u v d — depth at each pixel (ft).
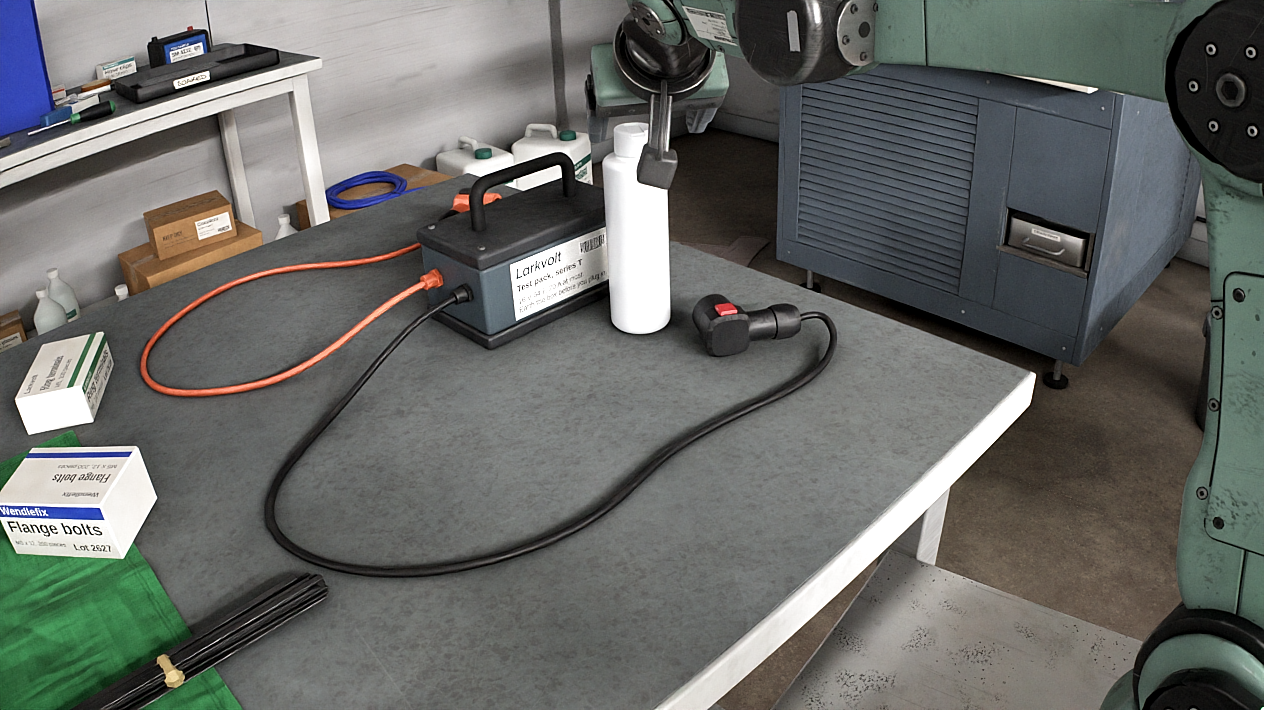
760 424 2.102
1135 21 0.823
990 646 1.779
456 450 2.056
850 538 1.747
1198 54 0.630
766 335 2.371
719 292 2.702
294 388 2.316
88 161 7.335
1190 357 7.122
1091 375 6.958
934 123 6.603
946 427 2.054
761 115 12.532
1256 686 0.760
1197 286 8.313
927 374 2.259
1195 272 8.601
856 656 1.790
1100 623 4.671
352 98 9.169
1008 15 0.959
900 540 2.460
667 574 1.686
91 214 7.524
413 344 2.498
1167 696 0.825
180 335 2.611
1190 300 8.049
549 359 2.398
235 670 1.475
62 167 7.162
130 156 7.633
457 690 1.451
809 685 1.733
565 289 2.577
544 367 2.363
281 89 6.493
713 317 2.324
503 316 2.446
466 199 3.176
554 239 2.477
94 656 1.475
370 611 1.614
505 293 2.424
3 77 5.416
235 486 1.950
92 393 2.223
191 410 2.235
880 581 1.977
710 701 1.520
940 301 7.169
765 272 8.826
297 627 1.574
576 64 11.180
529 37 10.526
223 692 1.425
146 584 1.647
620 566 1.710
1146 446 6.078
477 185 2.414
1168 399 6.586
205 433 2.140
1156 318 7.754
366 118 9.374
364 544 1.779
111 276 7.867
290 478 1.975
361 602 1.635
